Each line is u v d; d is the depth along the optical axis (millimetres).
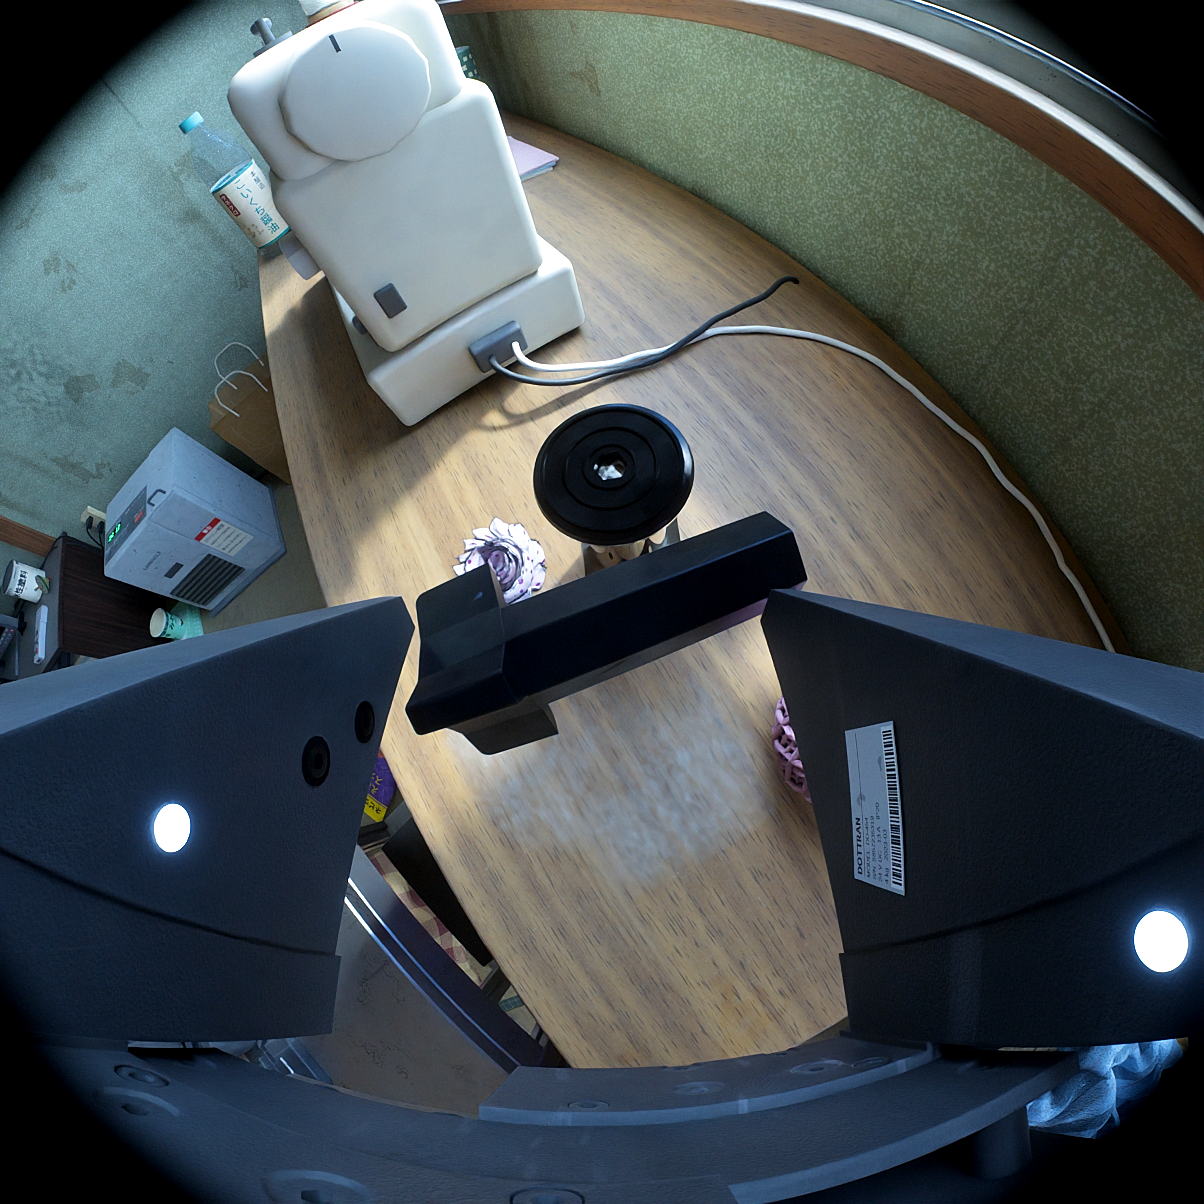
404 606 102
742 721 266
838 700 70
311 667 64
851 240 297
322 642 68
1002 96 95
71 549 923
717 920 238
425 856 718
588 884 254
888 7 110
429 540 327
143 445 953
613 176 427
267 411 1030
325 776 65
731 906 239
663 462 201
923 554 272
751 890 240
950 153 168
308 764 60
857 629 64
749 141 298
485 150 186
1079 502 242
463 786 280
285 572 1216
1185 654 185
